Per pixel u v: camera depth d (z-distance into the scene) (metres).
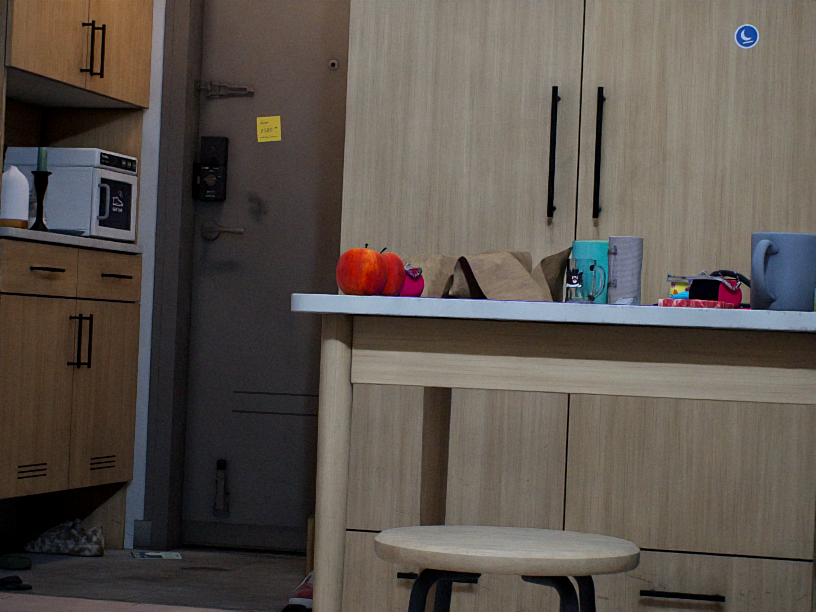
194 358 6.425
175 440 6.342
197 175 6.421
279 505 6.341
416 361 2.511
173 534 6.355
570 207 4.196
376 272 2.550
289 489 6.334
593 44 4.193
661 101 4.154
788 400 2.395
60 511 6.354
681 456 4.125
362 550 4.290
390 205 4.294
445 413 3.021
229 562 6.071
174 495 6.351
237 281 6.395
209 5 6.443
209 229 6.354
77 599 5.044
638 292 2.800
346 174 4.321
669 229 4.143
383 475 4.283
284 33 6.377
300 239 6.346
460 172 4.257
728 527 4.097
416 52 4.288
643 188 4.159
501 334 2.484
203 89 6.441
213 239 6.419
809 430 4.062
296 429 6.333
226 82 6.422
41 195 5.830
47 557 6.009
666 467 4.132
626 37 4.176
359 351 2.530
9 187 5.533
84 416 5.946
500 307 2.438
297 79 6.362
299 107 6.358
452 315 2.453
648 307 2.393
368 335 2.527
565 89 4.205
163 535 6.305
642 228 4.157
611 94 4.180
